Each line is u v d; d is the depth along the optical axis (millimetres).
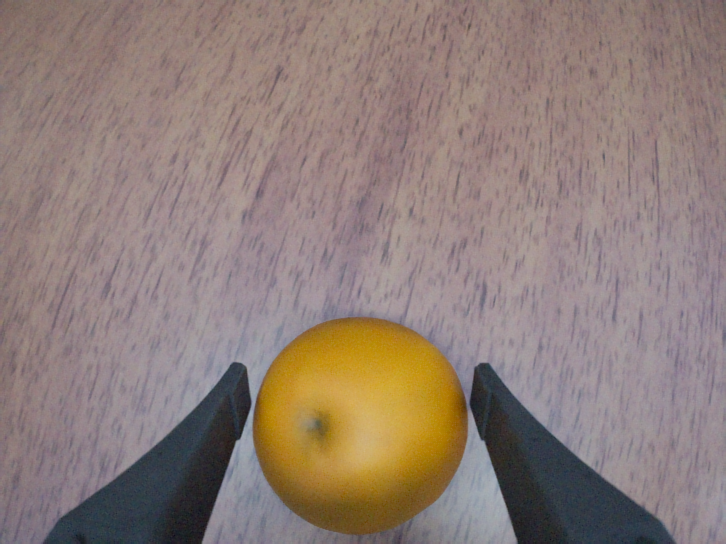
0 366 177
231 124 205
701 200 185
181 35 225
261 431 116
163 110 210
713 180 188
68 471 164
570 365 168
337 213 190
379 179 193
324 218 190
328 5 225
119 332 180
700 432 156
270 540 155
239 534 156
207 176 198
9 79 228
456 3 222
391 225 187
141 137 206
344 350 115
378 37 216
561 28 216
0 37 241
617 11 220
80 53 228
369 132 200
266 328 178
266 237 188
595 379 166
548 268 179
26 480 162
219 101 210
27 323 183
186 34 225
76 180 202
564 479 74
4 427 169
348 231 188
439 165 194
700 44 213
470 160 194
